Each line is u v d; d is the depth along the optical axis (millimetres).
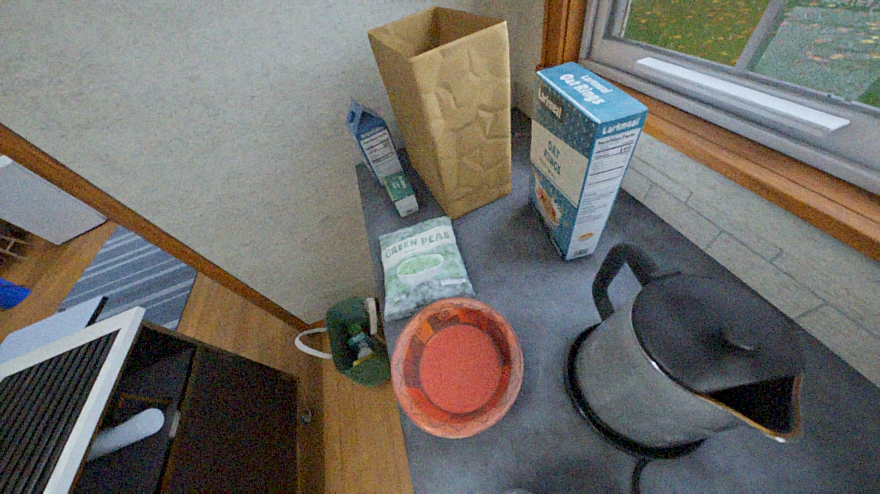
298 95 753
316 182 953
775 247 389
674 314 237
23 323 2288
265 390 1066
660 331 232
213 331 1793
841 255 331
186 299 2033
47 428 551
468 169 593
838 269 338
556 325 469
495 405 369
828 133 323
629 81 564
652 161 537
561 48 648
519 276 543
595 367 323
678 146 450
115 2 540
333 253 1219
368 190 838
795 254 374
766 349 208
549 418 390
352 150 912
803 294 376
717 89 413
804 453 315
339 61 727
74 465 504
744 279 445
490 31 423
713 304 235
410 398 402
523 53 816
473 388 427
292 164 883
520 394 416
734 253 445
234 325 1787
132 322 700
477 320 477
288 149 846
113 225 3070
